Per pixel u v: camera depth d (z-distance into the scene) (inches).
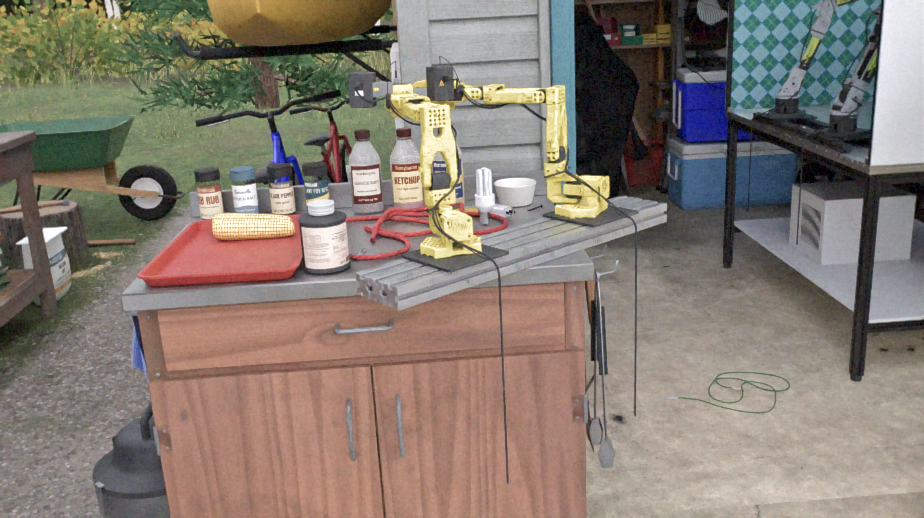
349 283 62.91
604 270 174.72
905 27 107.91
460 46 82.77
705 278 167.08
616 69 218.04
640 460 105.37
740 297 156.38
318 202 64.22
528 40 82.99
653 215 72.22
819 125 138.67
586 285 73.12
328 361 66.24
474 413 67.35
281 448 67.22
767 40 161.52
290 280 63.27
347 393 66.23
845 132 125.17
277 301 63.08
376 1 132.43
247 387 65.60
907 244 142.48
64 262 176.15
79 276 188.84
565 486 69.68
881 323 119.97
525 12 82.23
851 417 112.79
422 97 65.38
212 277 62.87
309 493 68.48
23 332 157.81
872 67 123.88
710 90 208.73
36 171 220.14
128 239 211.50
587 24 215.55
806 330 140.63
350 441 65.72
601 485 100.59
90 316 164.10
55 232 174.63
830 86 164.68
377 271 58.97
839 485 98.15
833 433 109.16
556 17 81.36
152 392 65.25
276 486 68.13
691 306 153.36
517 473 69.08
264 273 62.85
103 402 128.30
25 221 159.14
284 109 146.40
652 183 238.72
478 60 83.23
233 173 78.65
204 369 65.82
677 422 113.85
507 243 63.77
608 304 156.37
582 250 66.67
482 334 65.51
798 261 145.13
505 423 61.09
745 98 164.39
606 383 125.89
